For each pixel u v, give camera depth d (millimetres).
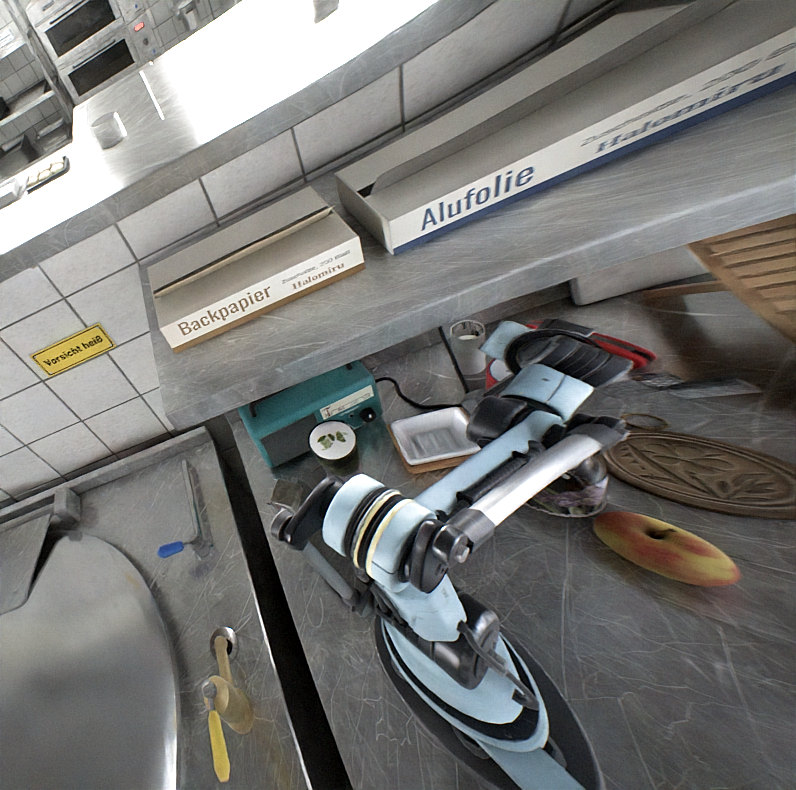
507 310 950
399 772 650
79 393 1011
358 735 674
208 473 1024
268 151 723
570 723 603
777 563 682
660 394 800
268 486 943
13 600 969
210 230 795
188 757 734
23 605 956
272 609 934
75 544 1020
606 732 631
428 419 848
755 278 760
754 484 715
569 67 570
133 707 766
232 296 573
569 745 597
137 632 837
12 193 3051
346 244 544
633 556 666
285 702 720
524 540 727
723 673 643
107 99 1434
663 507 719
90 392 1013
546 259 475
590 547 708
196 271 668
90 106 1473
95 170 840
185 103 1078
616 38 567
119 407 1055
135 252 806
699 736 625
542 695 614
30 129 4916
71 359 941
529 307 951
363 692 691
